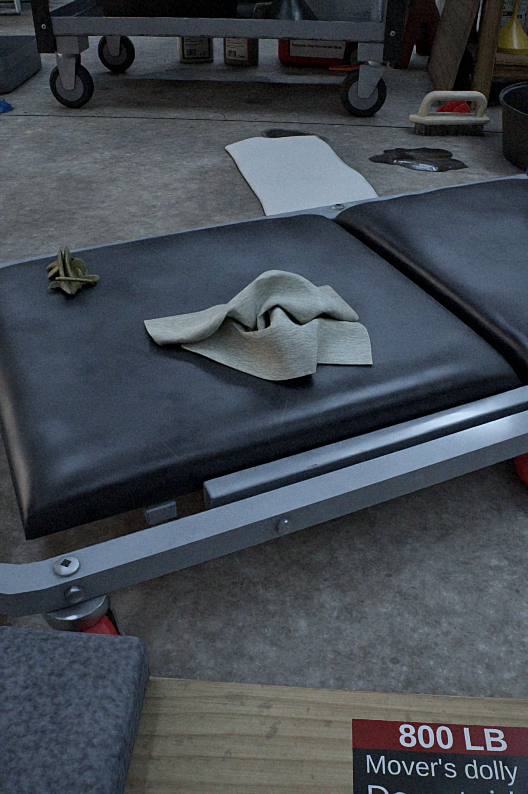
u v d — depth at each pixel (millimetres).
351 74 1496
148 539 451
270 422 505
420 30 1969
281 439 506
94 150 1357
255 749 343
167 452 480
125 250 712
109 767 304
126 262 688
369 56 1446
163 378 535
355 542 577
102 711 323
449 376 555
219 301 626
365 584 543
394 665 488
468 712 358
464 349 577
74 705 326
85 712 323
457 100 1415
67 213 1111
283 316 533
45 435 488
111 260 692
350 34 1420
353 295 640
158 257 698
